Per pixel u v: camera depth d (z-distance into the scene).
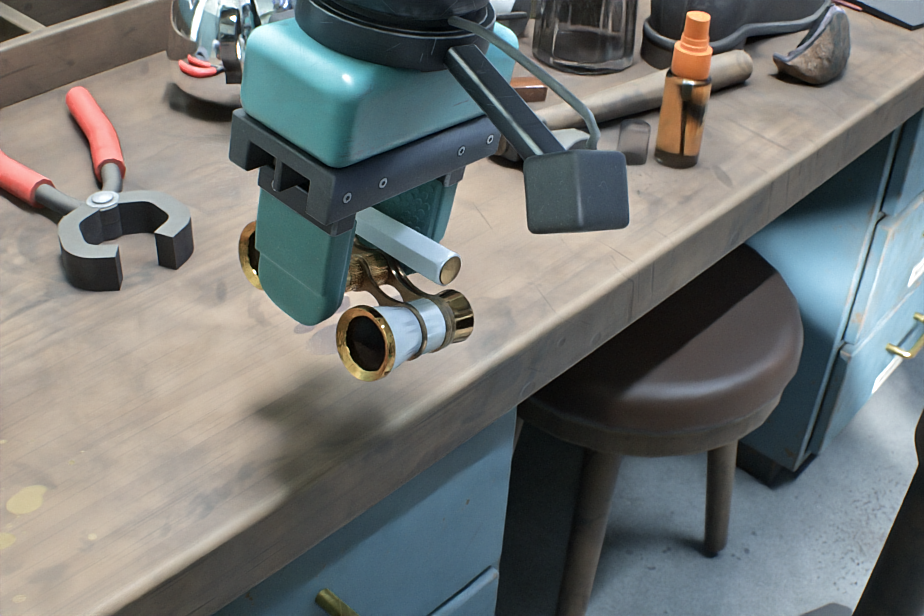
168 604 0.407
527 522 1.258
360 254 0.434
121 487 0.433
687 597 1.171
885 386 1.498
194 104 0.731
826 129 0.756
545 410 0.887
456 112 0.384
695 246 0.641
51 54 0.730
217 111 0.723
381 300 0.425
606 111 0.715
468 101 0.386
